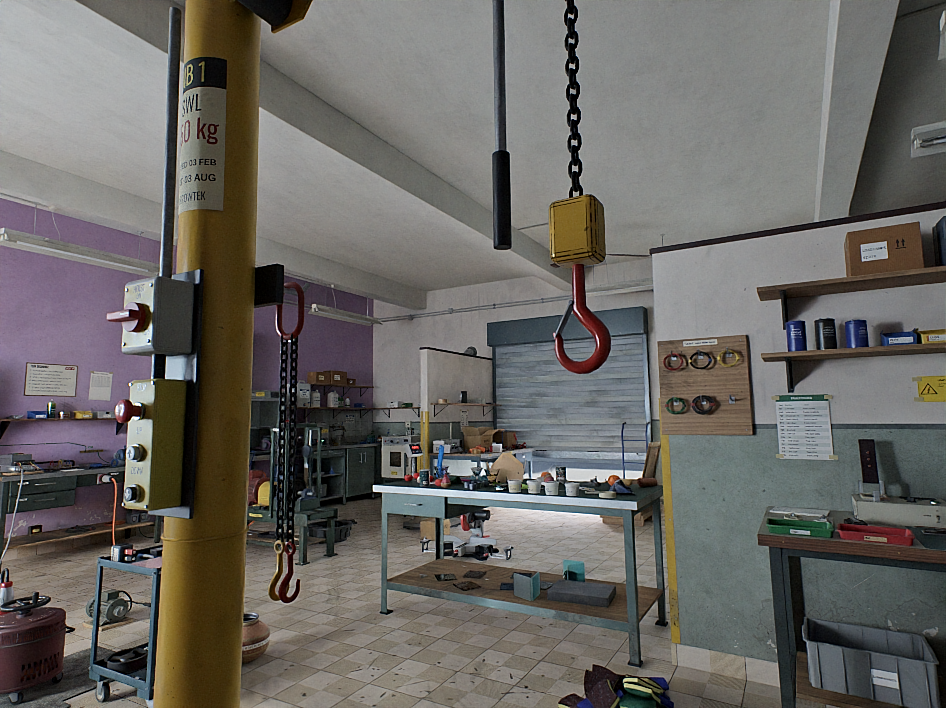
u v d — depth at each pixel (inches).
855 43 112.10
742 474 108.63
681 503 113.59
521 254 253.69
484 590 134.28
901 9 120.26
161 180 198.07
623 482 128.36
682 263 117.62
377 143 168.06
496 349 338.22
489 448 292.45
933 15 122.40
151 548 111.15
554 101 151.04
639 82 143.24
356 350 376.18
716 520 110.18
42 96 147.71
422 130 165.15
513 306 339.46
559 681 104.86
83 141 170.84
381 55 131.35
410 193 181.28
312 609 146.13
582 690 101.41
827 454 102.06
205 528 39.49
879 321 100.19
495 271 323.96
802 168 194.93
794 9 119.18
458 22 120.85
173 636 38.58
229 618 40.07
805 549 77.70
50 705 99.51
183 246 41.89
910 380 97.34
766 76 141.99
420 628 131.74
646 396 291.35
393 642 123.82
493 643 122.53
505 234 38.22
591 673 98.60
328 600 153.12
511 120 160.24
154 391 37.82
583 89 145.80
